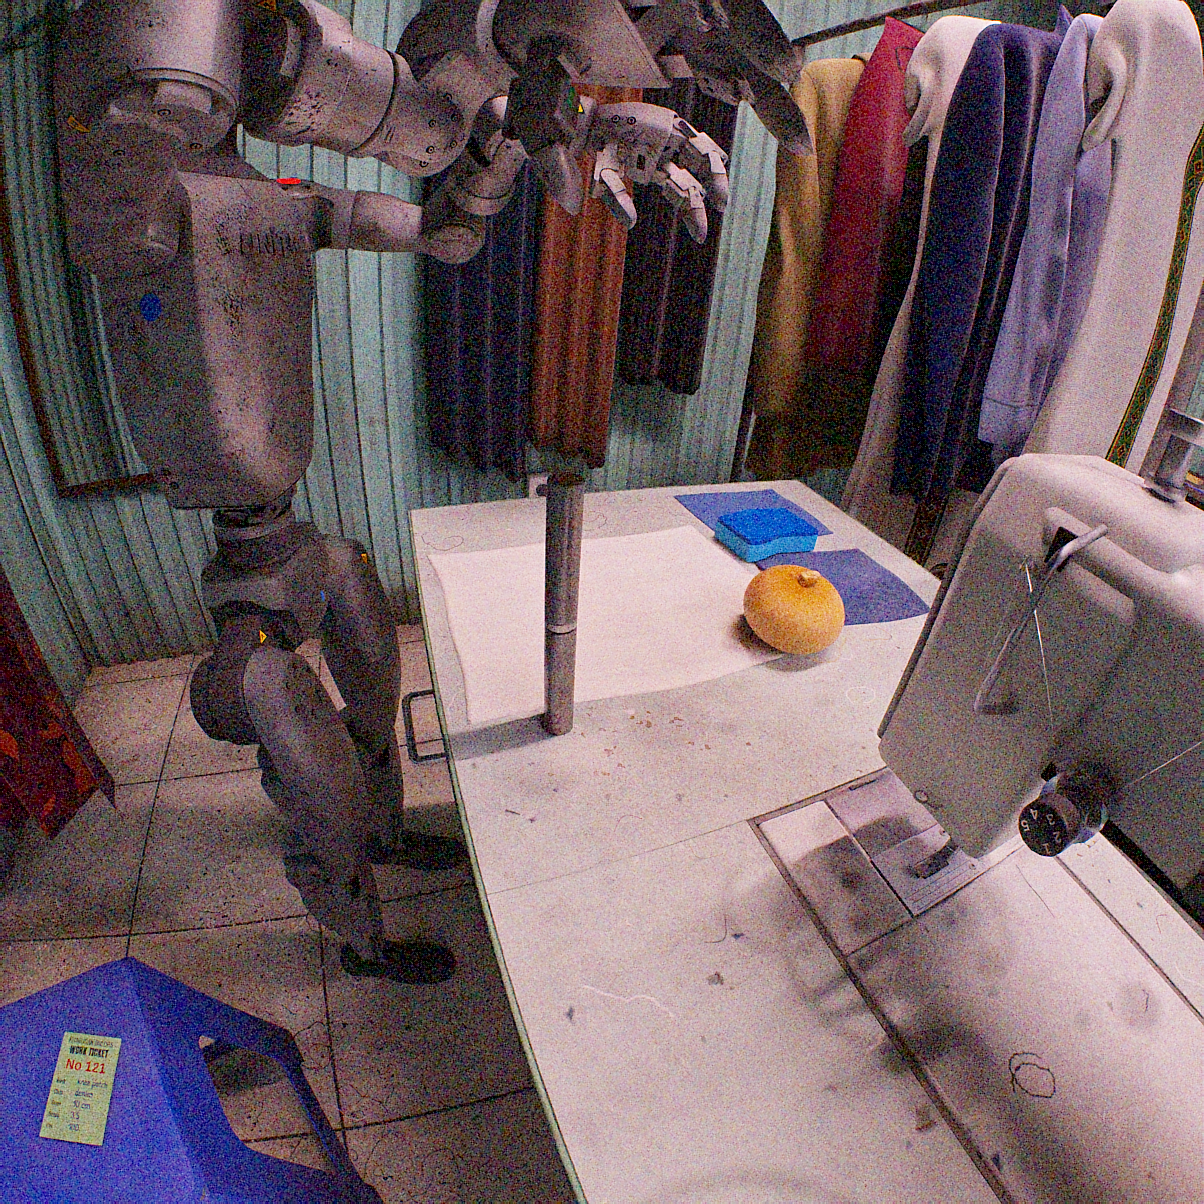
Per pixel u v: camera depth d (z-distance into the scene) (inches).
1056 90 15.69
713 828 13.03
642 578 22.34
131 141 5.67
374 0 32.12
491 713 15.55
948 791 9.33
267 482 17.82
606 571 22.49
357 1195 18.69
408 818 44.14
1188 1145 5.59
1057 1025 8.43
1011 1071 7.77
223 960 30.67
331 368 48.17
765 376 37.41
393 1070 27.37
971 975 9.68
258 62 6.65
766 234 57.01
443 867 40.50
